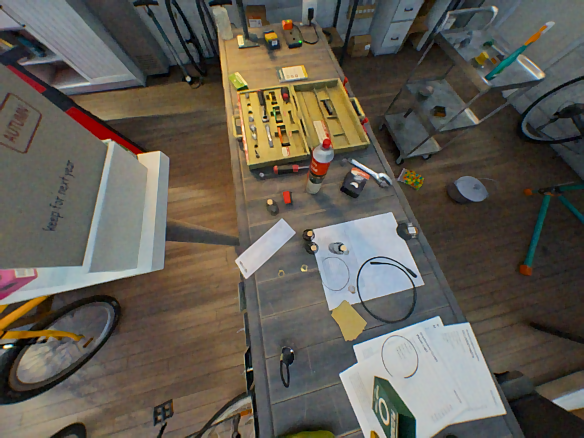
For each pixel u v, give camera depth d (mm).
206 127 1747
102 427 948
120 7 1439
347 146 552
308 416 346
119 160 238
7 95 134
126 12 1477
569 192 1527
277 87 650
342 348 388
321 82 671
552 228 1402
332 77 731
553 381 1042
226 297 1189
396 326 405
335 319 402
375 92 1971
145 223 266
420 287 436
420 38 2154
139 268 242
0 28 1331
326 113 644
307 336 395
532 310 1184
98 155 212
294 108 609
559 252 1332
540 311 1183
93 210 195
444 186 1532
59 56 1544
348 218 501
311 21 860
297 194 527
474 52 961
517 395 452
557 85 1608
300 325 403
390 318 410
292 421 343
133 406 981
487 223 1411
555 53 1583
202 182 1517
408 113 1577
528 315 1173
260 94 619
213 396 1001
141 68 1952
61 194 163
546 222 1421
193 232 509
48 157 156
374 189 537
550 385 1024
